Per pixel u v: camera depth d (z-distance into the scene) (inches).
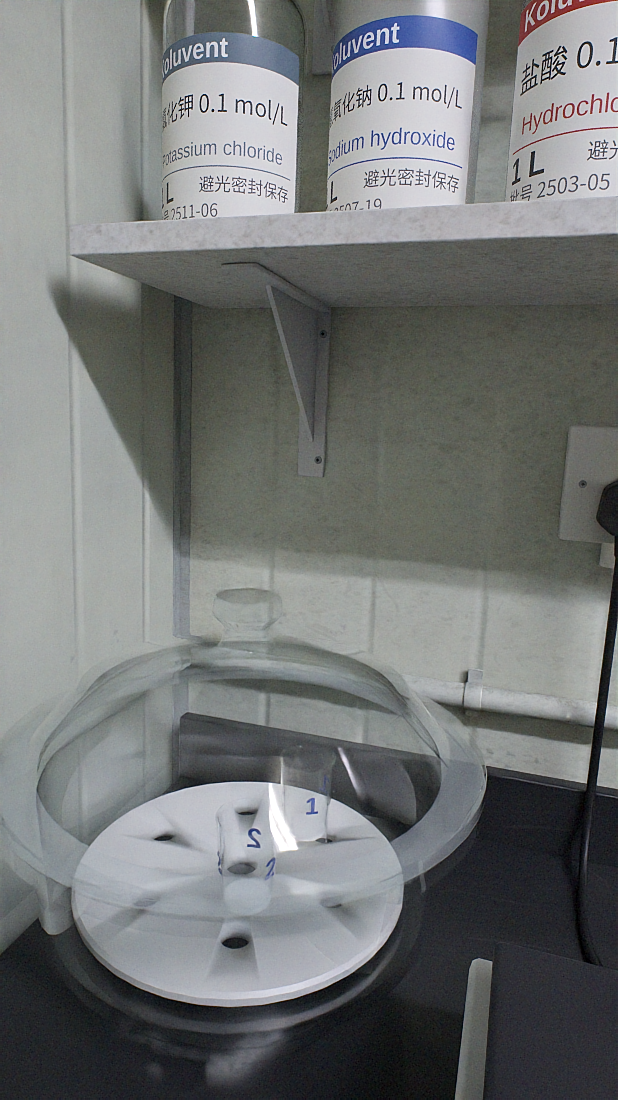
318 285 19.09
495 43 20.10
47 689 19.25
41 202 17.27
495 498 22.16
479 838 22.65
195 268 17.52
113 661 22.34
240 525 25.01
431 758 23.05
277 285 18.50
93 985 16.27
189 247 15.69
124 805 23.84
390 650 24.03
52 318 18.05
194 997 13.12
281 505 24.41
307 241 14.86
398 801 23.31
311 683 24.40
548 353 20.99
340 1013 15.77
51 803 19.90
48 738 18.17
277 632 25.25
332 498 23.80
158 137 22.06
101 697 20.70
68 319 18.69
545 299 19.82
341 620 24.41
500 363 21.47
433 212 14.00
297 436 23.82
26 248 16.91
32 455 17.80
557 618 22.15
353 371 22.88
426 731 24.11
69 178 18.22
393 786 23.28
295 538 24.45
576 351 20.74
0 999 15.78
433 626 23.43
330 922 15.10
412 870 20.93
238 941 17.82
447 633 23.32
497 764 23.52
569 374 20.90
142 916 15.06
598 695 20.55
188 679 26.66
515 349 21.25
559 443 21.30
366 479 23.33
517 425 21.59
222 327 24.02
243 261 16.52
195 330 24.34
